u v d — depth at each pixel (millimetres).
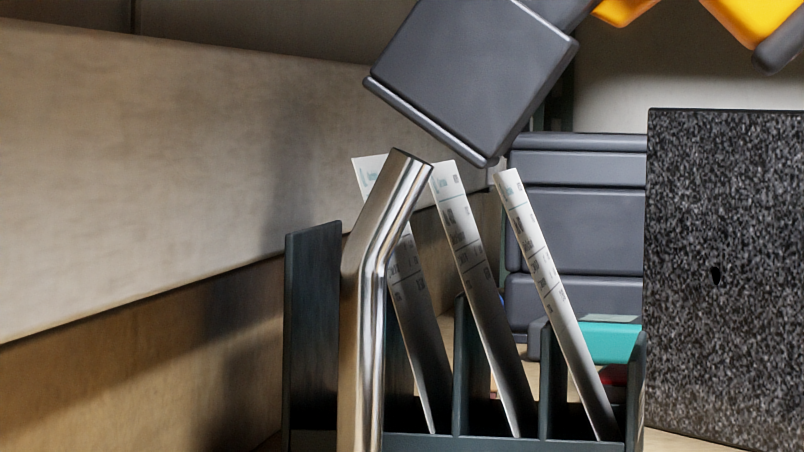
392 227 827
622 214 1581
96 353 795
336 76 1114
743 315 1107
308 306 980
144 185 749
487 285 1014
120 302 726
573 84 2676
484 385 1027
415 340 972
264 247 950
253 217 926
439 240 1762
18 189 615
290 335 943
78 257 674
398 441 939
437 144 1519
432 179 950
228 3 1089
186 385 932
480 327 946
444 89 804
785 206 1077
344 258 833
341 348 835
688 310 1148
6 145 603
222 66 860
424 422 1059
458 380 934
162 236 775
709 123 1130
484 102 802
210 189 846
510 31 799
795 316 1071
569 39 797
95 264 693
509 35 800
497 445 933
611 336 1455
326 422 1034
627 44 2670
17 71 611
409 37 805
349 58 1445
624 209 1580
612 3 811
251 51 920
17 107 612
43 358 733
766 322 1091
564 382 1028
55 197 649
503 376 966
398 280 972
